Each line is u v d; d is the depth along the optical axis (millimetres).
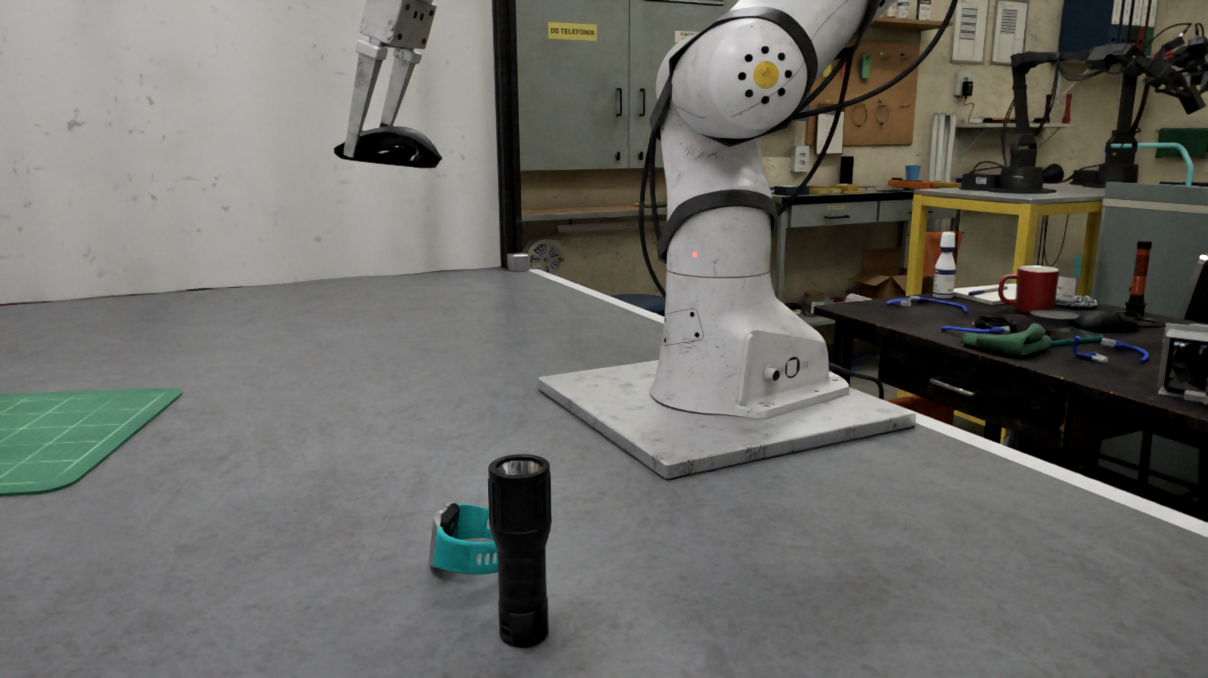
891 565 596
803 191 3587
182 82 1574
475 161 1841
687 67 787
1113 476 2803
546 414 916
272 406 946
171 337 1265
